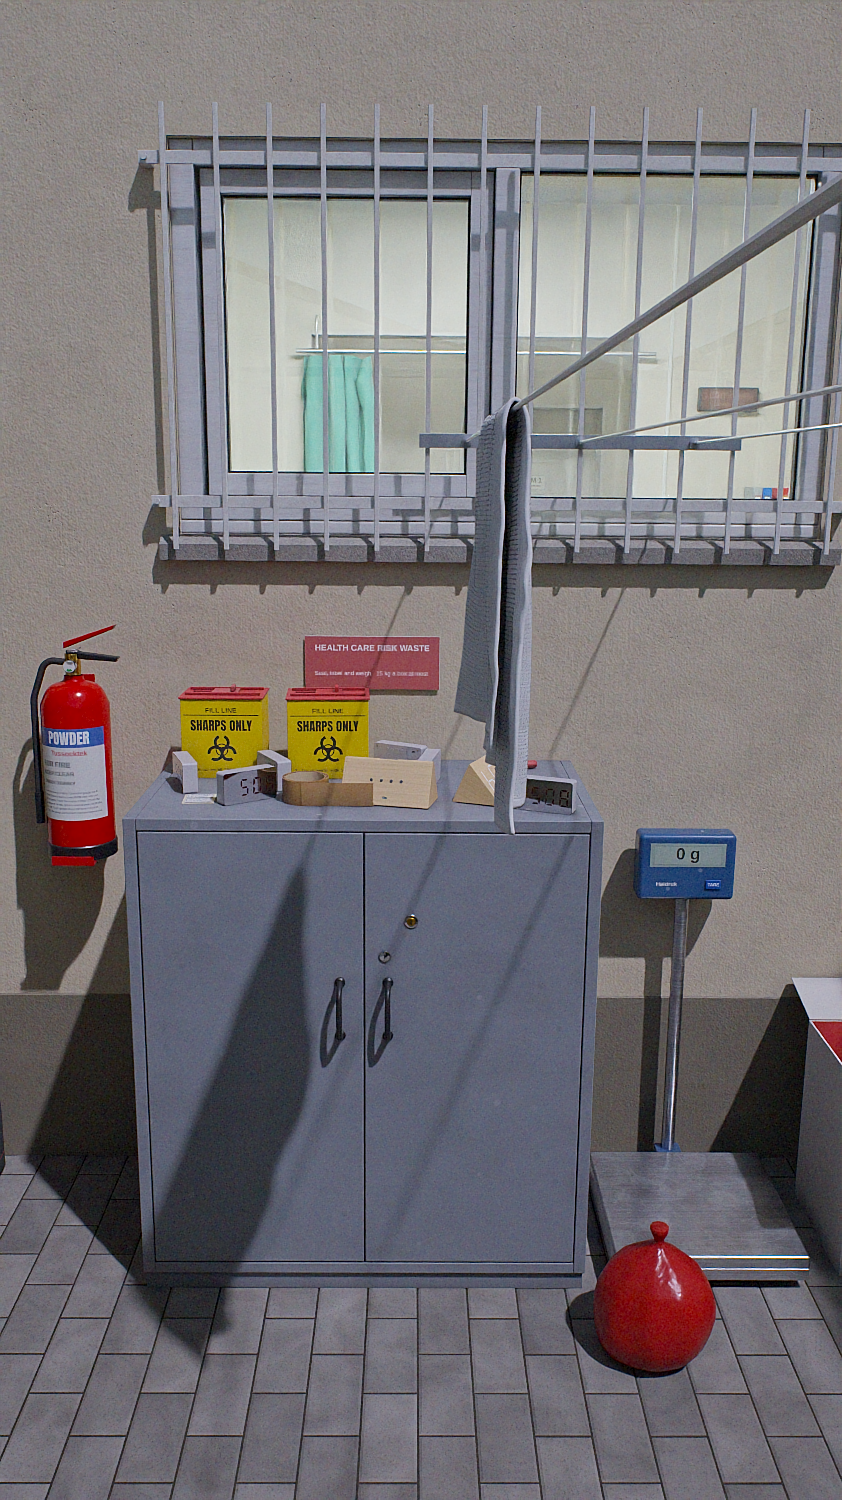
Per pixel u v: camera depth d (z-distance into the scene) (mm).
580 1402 2182
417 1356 2296
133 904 2291
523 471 1343
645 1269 2246
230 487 2650
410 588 2668
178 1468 2033
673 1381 2235
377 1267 2465
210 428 2622
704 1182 2727
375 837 2266
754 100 2459
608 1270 2297
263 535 2637
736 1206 2638
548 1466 2041
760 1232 2547
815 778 2769
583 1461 2052
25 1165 2914
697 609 2683
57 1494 1976
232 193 2525
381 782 2360
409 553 2624
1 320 2539
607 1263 2327
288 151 2485
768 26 2429
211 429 2623
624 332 626
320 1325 2374
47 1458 2047
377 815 2289
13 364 2558
